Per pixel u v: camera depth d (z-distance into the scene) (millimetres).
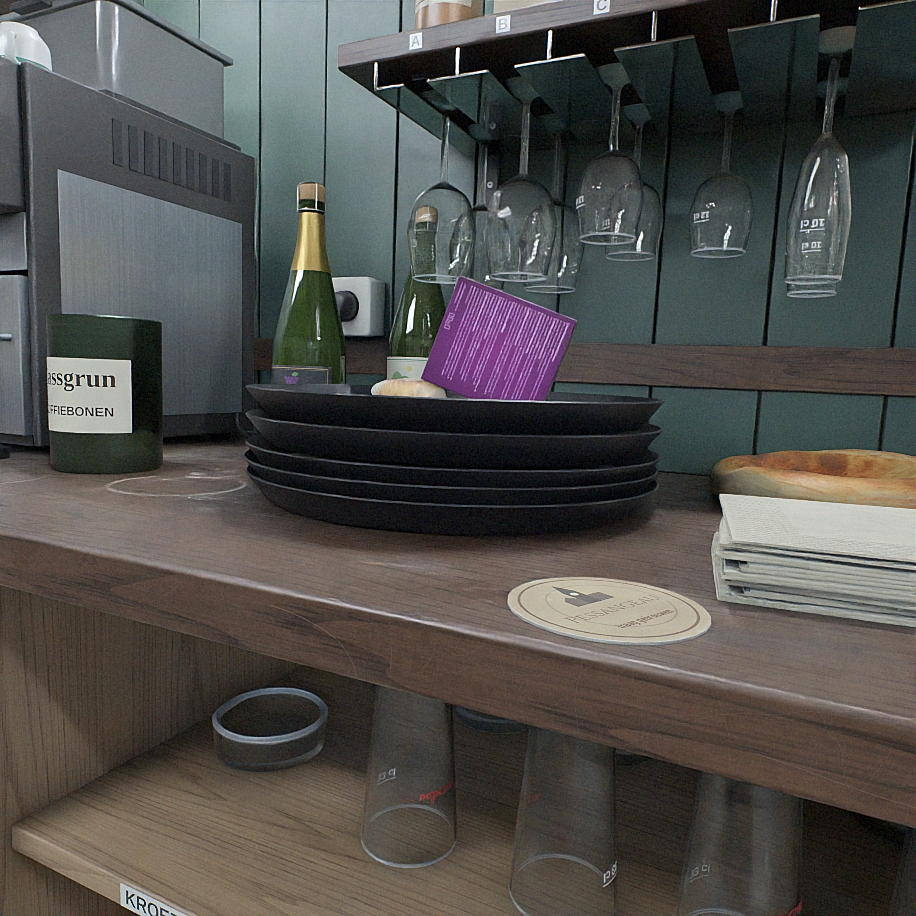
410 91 732
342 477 481
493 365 530
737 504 465
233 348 1023
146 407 704
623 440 502
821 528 395
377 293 1009
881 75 654
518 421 466
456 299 528
